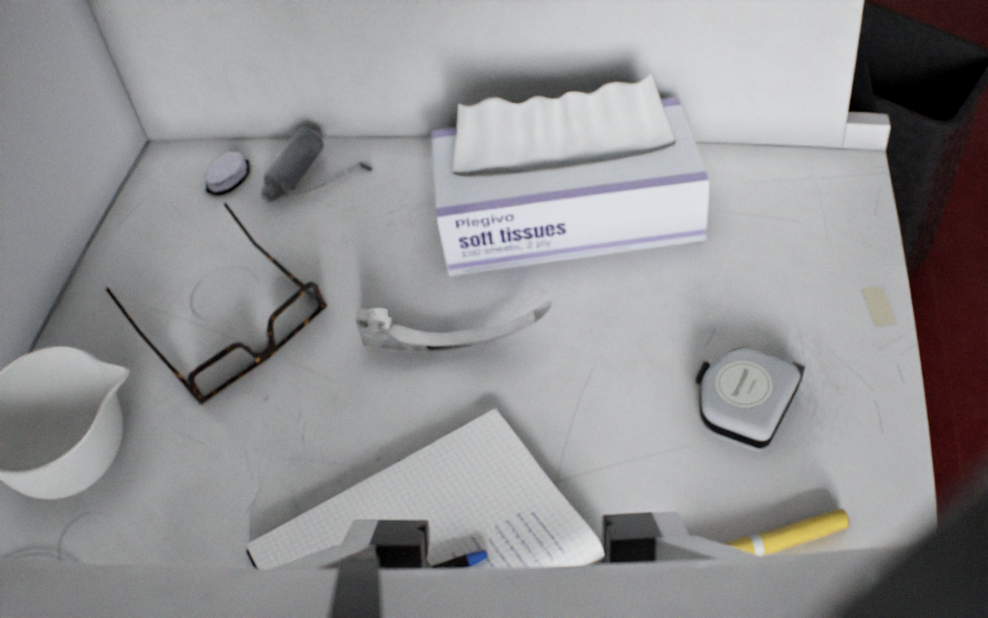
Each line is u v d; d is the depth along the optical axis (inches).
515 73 34.59
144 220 36.80
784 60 31.95
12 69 30.69
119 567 5.26
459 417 28.82
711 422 26.49
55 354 29.13
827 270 30.63
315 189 36.51
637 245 32.17
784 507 25.40
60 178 34.19
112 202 37.69
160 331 32.75
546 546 24.79
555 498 25.92
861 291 29.88
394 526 6.96
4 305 31.38
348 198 35.90
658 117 31.11
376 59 35.12
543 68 34.20
